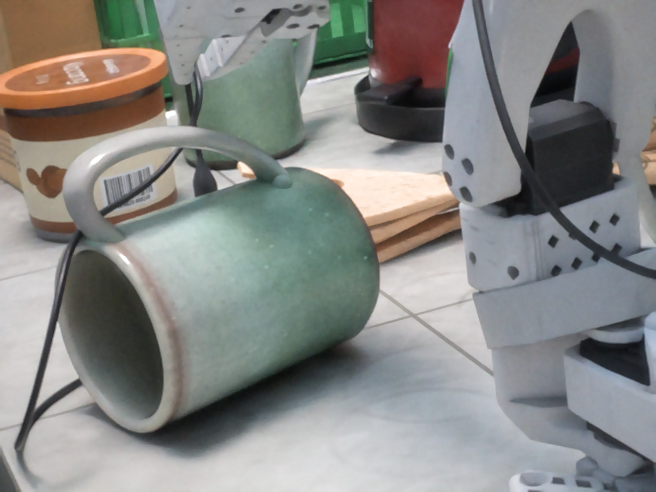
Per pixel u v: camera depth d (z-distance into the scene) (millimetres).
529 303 479
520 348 510
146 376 671
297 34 647
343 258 656
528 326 481
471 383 647
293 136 1012
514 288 481
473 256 500
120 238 615
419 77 999
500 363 514
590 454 499
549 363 510
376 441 609
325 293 650
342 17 1264
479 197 470
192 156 1013
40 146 880
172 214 638
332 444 611
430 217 833
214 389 628
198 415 654
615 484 489
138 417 642
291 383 672
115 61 922
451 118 469
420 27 990
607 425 473
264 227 641
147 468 613
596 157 485
